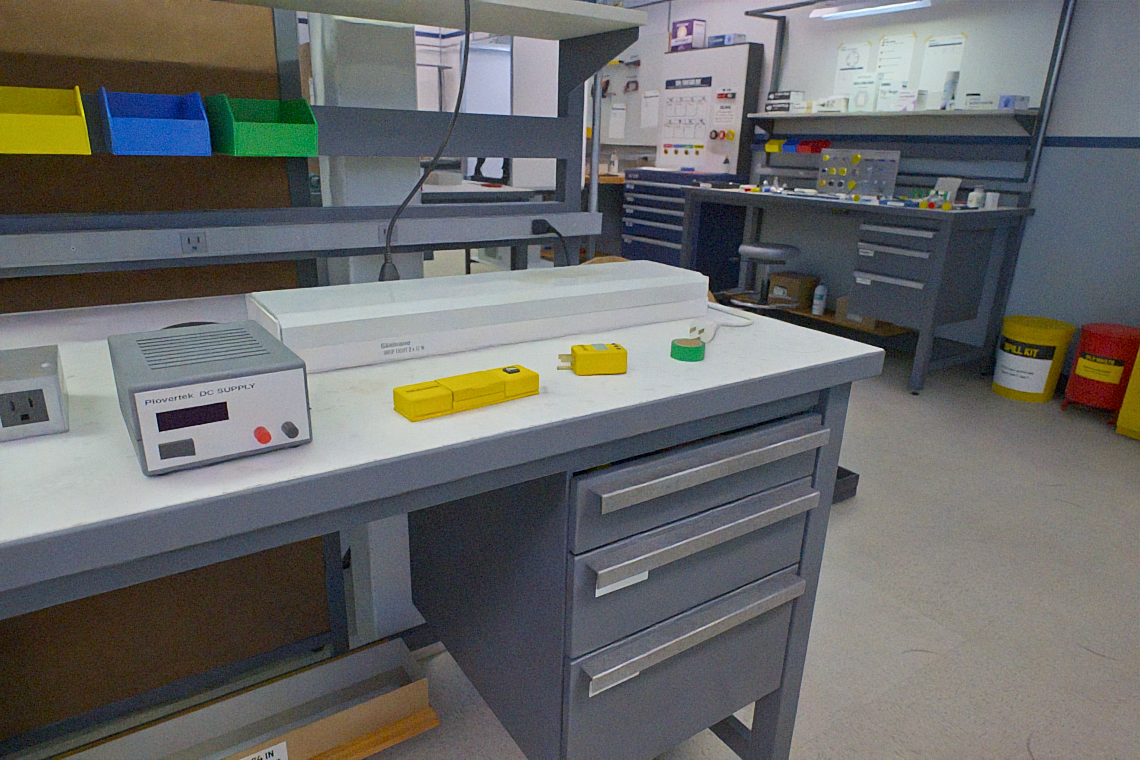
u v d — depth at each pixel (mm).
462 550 1086
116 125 831
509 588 966
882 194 3925
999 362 3613
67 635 1285
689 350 889
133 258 1024
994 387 3660
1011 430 3162
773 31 4777
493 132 1291
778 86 4813
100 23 1065
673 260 5247
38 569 482
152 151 866
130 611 1333
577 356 820
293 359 597
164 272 1204
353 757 1215
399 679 1385
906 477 2678
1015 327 3483
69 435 630
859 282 3731
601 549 832
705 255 5099
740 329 1061
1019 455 2902
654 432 839
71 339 916
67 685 1309
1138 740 1500
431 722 1290
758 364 893
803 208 3959
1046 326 3458
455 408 705
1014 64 3615
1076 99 3419
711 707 1058
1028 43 3549
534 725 969
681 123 5385
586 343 964
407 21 1198
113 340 636
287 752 1181
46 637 1266
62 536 485
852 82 4249
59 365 673
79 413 679
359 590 1639
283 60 1203
